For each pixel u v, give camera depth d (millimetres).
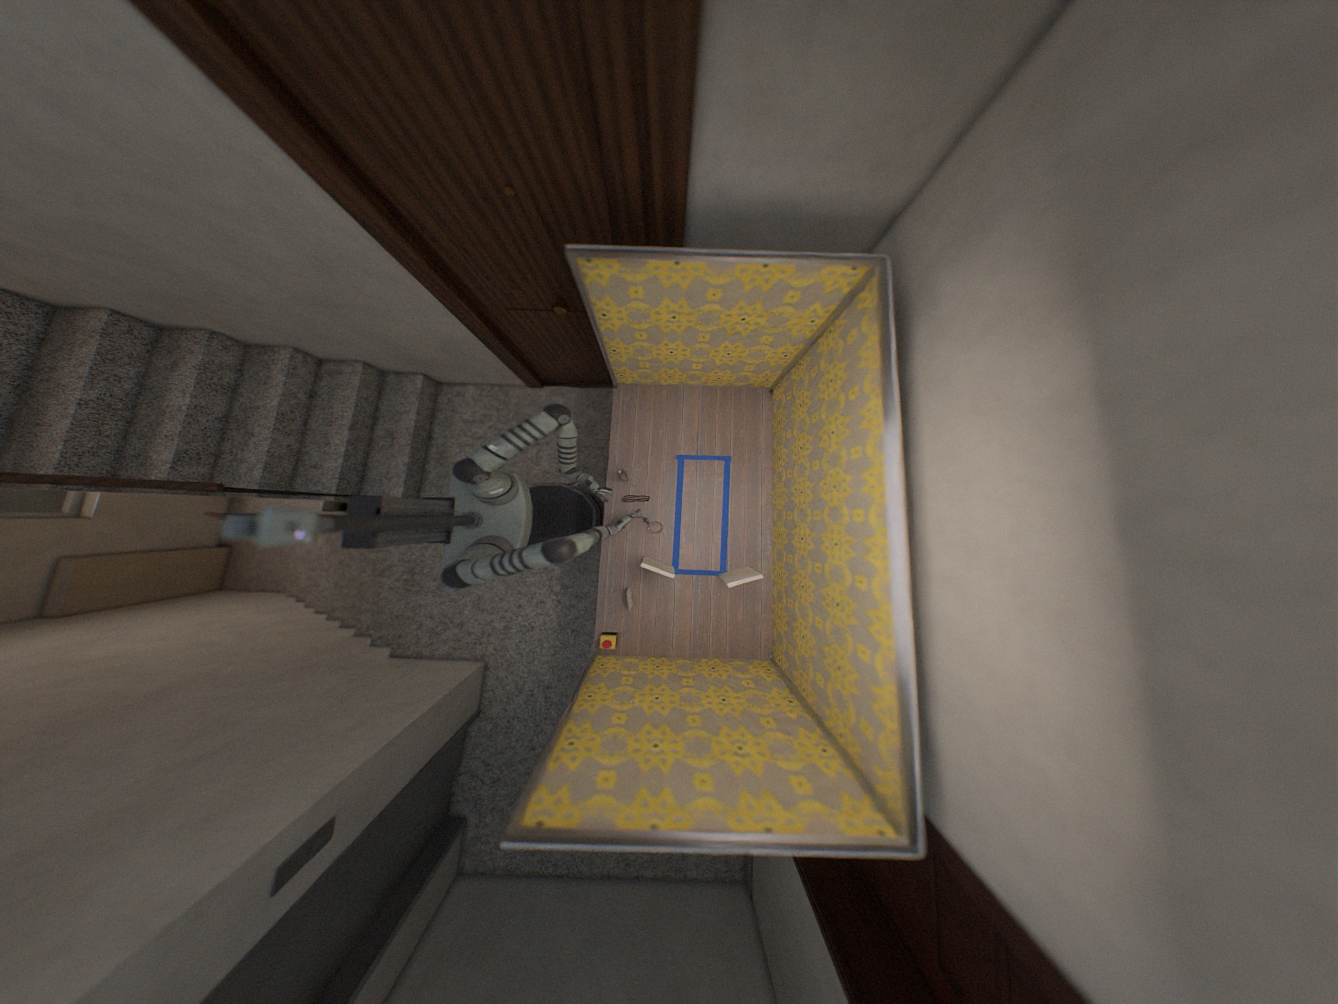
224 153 891
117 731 1411
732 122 782
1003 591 636
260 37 689
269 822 1033
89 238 1201
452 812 2055
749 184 926
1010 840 597
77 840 960
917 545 855
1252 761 364
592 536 1155
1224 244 404
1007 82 690
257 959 960
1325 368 337
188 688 1750
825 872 1320
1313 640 334
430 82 748
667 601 1485
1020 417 625
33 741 1338
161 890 845
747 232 1082
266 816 1053
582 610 2240
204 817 1042
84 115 813
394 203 1057
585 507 2083
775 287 927
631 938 1730
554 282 1388
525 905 1859
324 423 2083
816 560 1088
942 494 788
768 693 1173
